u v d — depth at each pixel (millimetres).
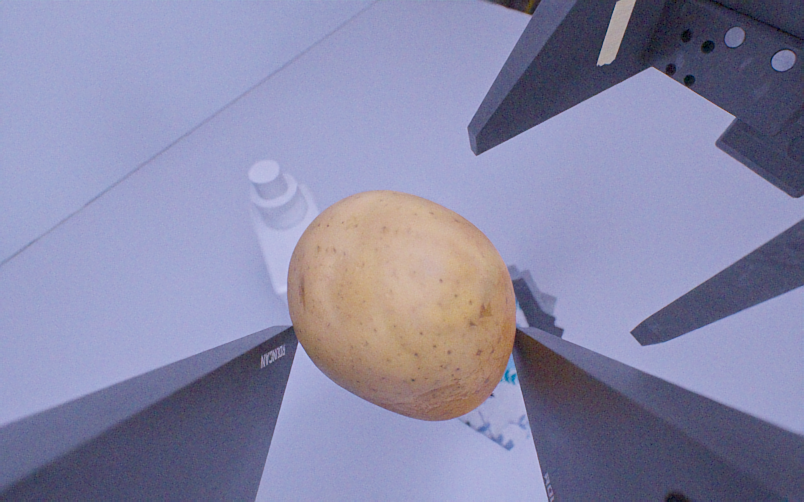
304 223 367
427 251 79
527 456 361
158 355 424
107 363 421
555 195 527
